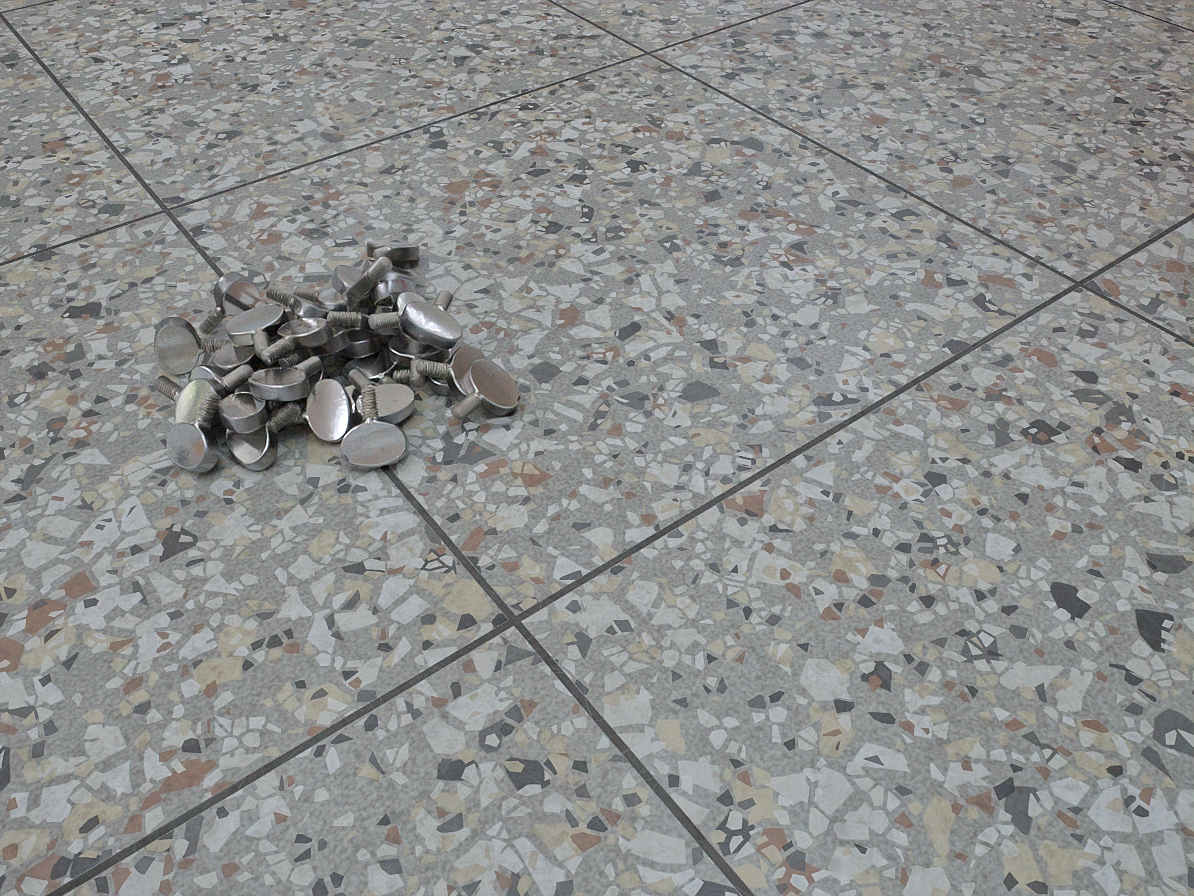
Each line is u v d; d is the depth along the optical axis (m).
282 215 0.481
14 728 0.287
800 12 0.659
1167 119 0.554
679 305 0.431
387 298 0.403
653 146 0.531
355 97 0.570
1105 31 0.639
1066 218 0.482
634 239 0.468
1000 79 0.589
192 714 0.291
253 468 0.357
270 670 0.301
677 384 0.395
